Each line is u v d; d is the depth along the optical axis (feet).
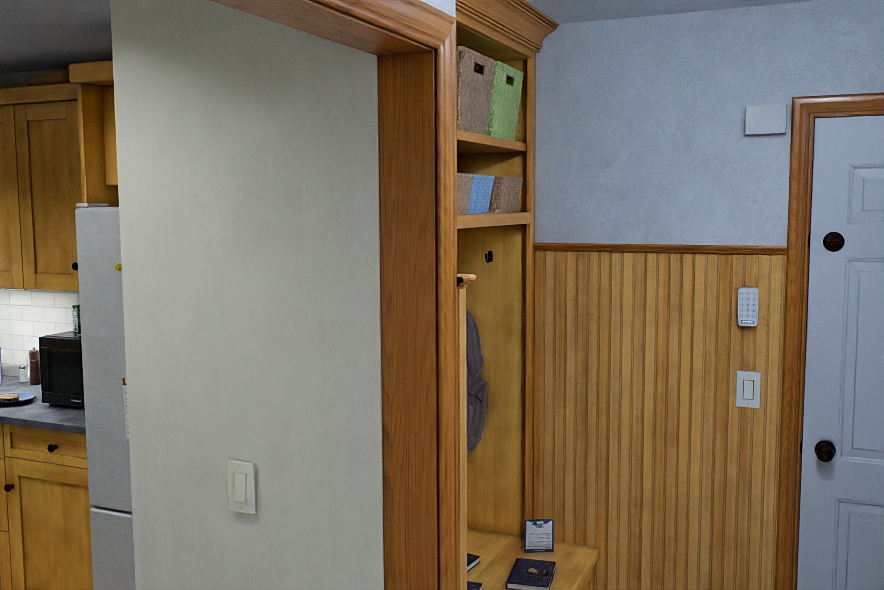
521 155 10.505
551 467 10.770
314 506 6.066
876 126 9.030
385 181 5.623
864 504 9.461
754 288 9.542
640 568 10.446
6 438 11.738
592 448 10.537
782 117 9.269
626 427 10.346
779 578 9.790
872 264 9.201
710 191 9.746
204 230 6.212
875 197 9.102
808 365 9.514
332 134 5.725
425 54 5.428
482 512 11.170
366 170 5.651
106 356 10.189
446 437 5.701
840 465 9.484
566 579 9.733
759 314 9.629
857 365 9.325
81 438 11.191
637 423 10.289
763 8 9.349
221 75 6.026
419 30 5.095
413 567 5.817
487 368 10.950
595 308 10.356
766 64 9.391
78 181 11.997
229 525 6.380
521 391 10.798
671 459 10.170
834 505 9.547
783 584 9.785
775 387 9.636
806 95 9.264
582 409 10.540
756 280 9.607
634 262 10.121
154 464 6.609
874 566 9.451
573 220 10.399
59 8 9.274
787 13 9.261
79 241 10.183
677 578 10.278
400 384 5.723
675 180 9.885
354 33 4.821
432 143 5.467
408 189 5.563
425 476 5.715
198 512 6.484
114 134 10.533
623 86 10.014
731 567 10.016
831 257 9.319
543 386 10.709
